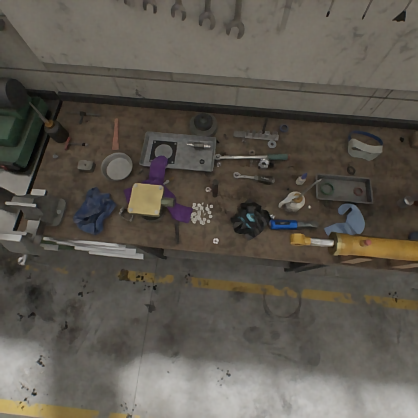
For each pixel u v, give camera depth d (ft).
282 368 5.653
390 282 6.240
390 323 5.944
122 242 3.588
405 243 2.974
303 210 3.737
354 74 3.296
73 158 4.021
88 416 5.375
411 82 3.324
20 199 3.210
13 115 3.887
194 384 5.558
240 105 4.143
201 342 5.822
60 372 5.635
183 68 3.480
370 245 2.953
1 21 3.116
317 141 4.116
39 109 4.075
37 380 5.587
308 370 5.640
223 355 5.737
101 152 4.055
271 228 3.552
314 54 3.087
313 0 2.534
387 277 6.279
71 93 4.229
